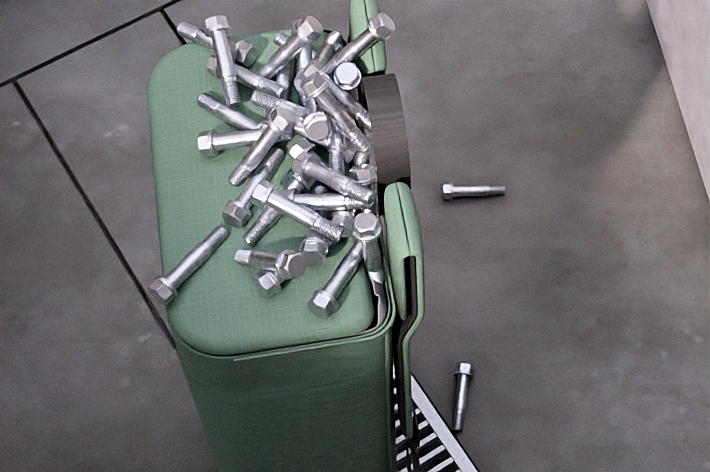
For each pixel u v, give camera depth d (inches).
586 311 65.00
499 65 71.46
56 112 69.05
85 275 64.86
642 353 64.10
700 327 64.84
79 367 62.67
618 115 70.28
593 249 66.58
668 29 69.70
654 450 61.88
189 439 61.27
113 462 60.64
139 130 68.74
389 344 45.37
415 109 69.97
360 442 50.61
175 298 43.20
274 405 46.26
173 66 47.27
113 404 61.90
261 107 45.29
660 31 71.16
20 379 62.29
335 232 43.08
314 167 43.88
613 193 68.10
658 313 65.10
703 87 65.48
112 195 66.94
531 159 68.84
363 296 43.52
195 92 46.71
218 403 46.32
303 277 43.60
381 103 43.17
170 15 72.13
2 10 71.86
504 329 64.40
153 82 47.02
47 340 63.24
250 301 43.17
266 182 43.26
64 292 64.41
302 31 45.61
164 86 46.87
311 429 48.35
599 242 66.77
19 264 65.00
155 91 46.82
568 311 64.97
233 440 48.98
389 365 46.21
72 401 61.89
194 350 43.08
